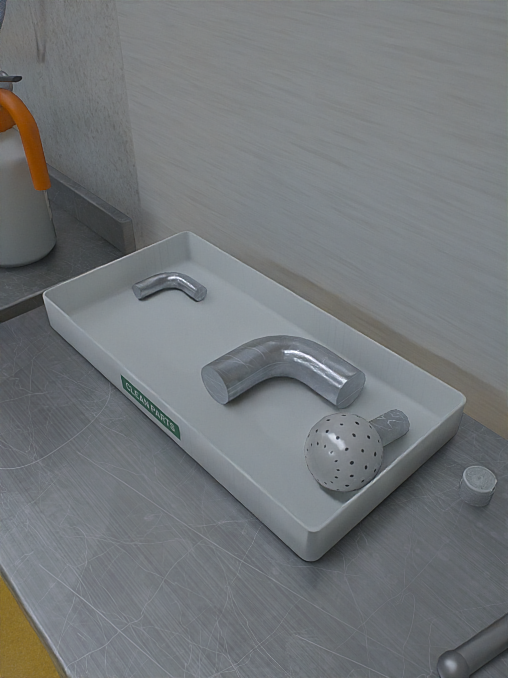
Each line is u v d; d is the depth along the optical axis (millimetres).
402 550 471
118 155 1000
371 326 716
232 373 565
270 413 578
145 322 685
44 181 864
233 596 442
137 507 501
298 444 549
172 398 593
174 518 493
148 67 830
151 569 459
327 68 602
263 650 413
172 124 845
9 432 563
